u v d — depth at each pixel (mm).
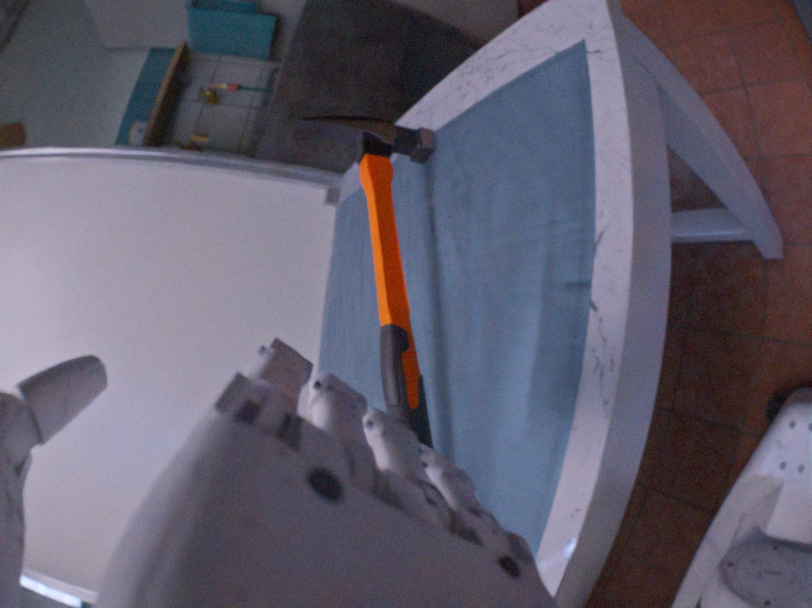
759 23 369
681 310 711
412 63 1246
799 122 370
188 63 1070
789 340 447
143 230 545
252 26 897
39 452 432
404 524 51
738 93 510
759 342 517
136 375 552
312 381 131
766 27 354
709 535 324
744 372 542
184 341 595
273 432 57
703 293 658
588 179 169
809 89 311
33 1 471
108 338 524
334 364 585
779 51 351
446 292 291
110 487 515
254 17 849
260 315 657
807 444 203
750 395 520
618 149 152
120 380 537
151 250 556
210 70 1120
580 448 160
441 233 307
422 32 1035
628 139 146
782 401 361
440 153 322
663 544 619
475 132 271
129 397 545
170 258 574
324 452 55
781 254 444
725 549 290
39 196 422
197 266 599
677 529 599
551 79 193
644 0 697
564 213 185
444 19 1048
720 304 615
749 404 518
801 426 218
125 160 491
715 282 630
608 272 158
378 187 295
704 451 597
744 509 288
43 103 765
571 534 152
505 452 208
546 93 197
